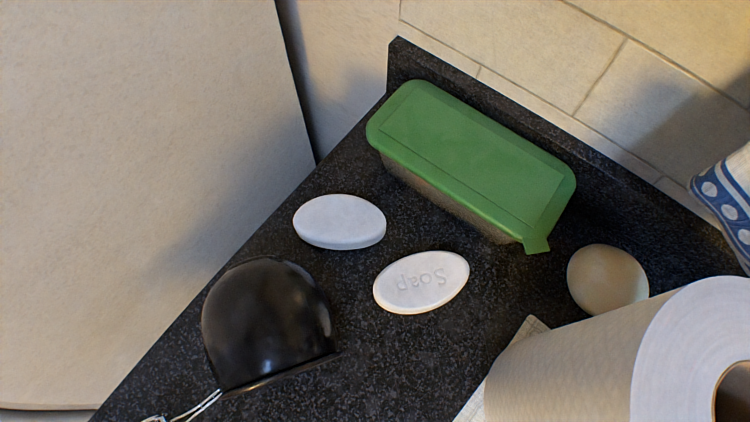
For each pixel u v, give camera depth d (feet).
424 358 1.211
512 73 1.217
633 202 1.221
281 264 1.036
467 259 1.346
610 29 0.917
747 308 0.538
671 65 0.884
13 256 1.053
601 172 1.215
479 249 1.362
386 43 1.496
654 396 0.486
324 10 1.567
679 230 1.177
